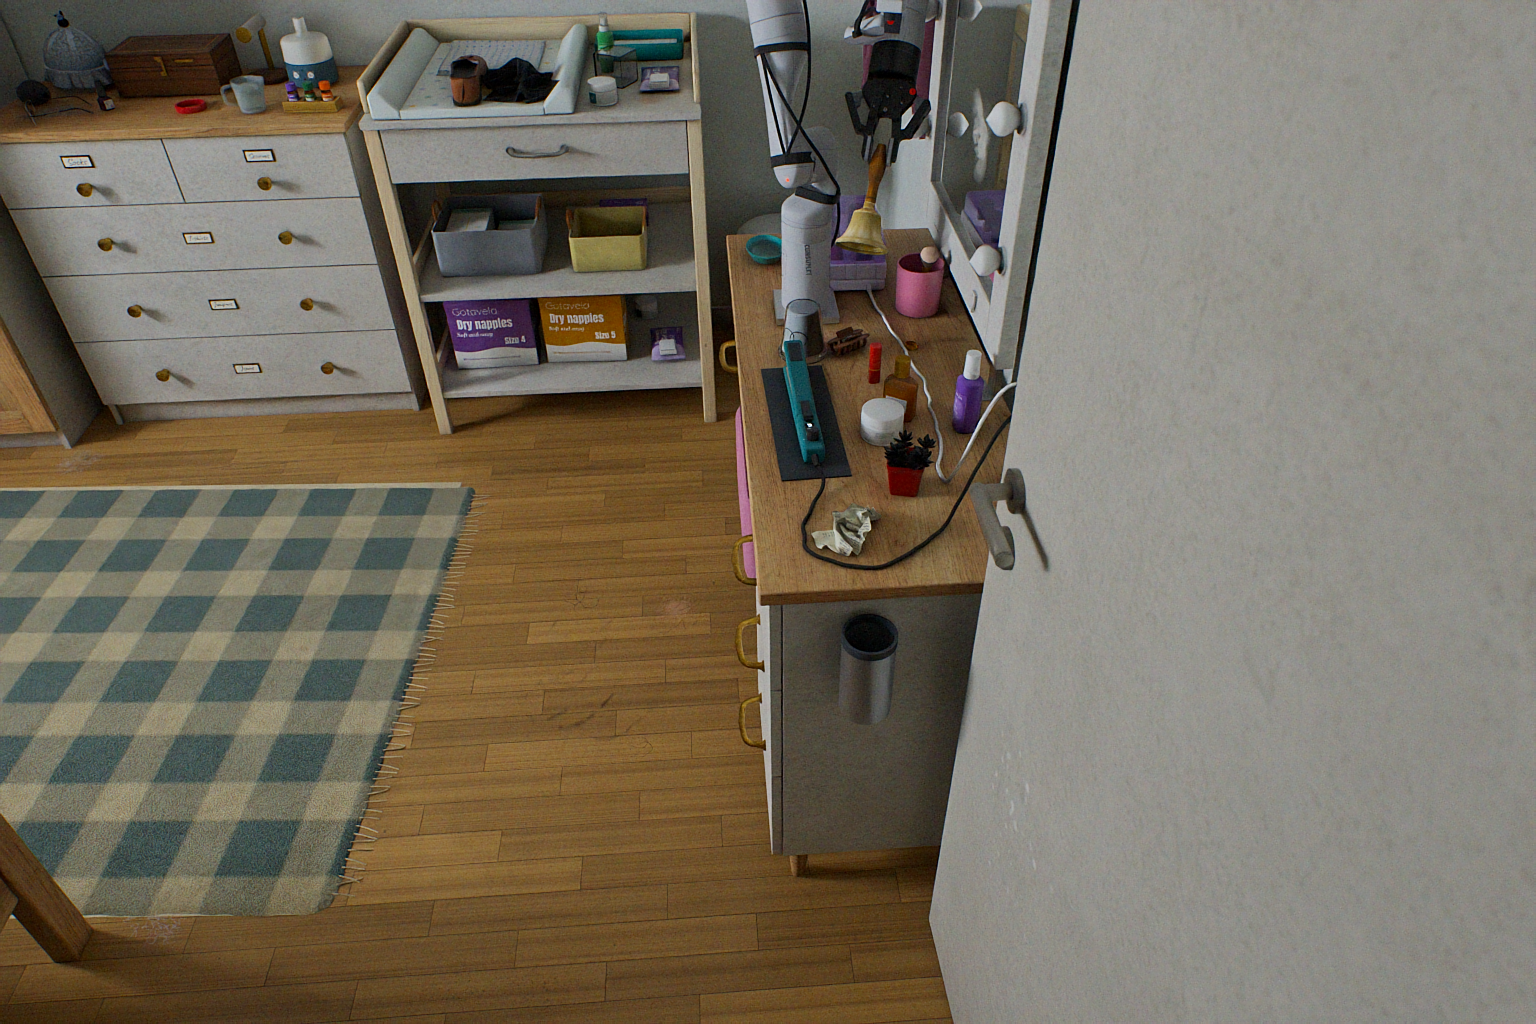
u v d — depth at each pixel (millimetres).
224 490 2834
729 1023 1728
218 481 2875
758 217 3212
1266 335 658
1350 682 599
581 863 1958
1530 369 456
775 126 1804
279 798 2068
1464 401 496
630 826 2019
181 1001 1762
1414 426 531
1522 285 457
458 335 2974
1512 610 476
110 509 2775
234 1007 1754
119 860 1964
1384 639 566
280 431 3058
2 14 2804
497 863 1959
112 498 2813
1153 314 811
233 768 2124
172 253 2754
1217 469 731
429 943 1839
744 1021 1730
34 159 2578
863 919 1868
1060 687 1084
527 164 2561
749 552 2175
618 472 2893
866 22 1541
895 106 1584
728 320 3527
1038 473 1103
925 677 1580
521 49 2795
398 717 2230
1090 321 935
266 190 2639
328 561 2609
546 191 3181
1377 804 583
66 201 2648
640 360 3081
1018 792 1260
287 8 2844
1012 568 1218
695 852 1974
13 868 1662
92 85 2735
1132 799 921
